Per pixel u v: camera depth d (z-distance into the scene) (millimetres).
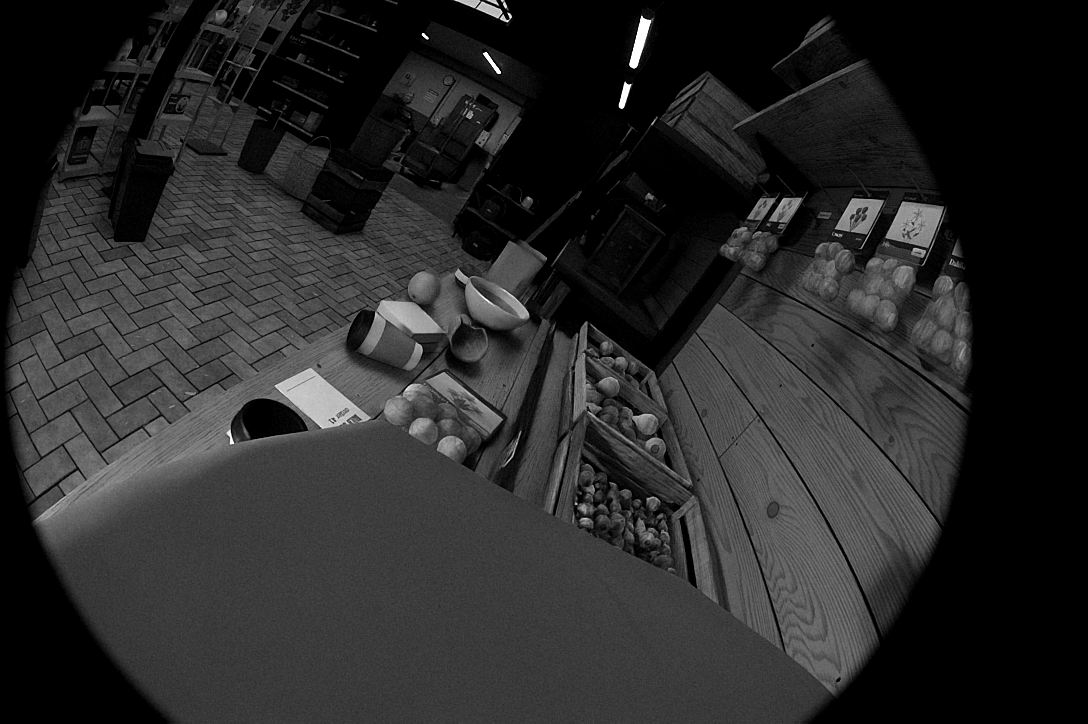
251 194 3154
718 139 1768
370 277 3190
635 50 2944
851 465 462
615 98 5194
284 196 3526
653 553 634
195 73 2190
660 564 578
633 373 1299
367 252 3552
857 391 527
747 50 2529
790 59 868
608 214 2109
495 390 844
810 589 401
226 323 1838
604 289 1614
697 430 978
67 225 1461
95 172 1887
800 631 367
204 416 403
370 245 3727
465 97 9569
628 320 1575
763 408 770
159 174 1634
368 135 3185
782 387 744
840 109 552
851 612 311
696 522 690
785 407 701
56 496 736
